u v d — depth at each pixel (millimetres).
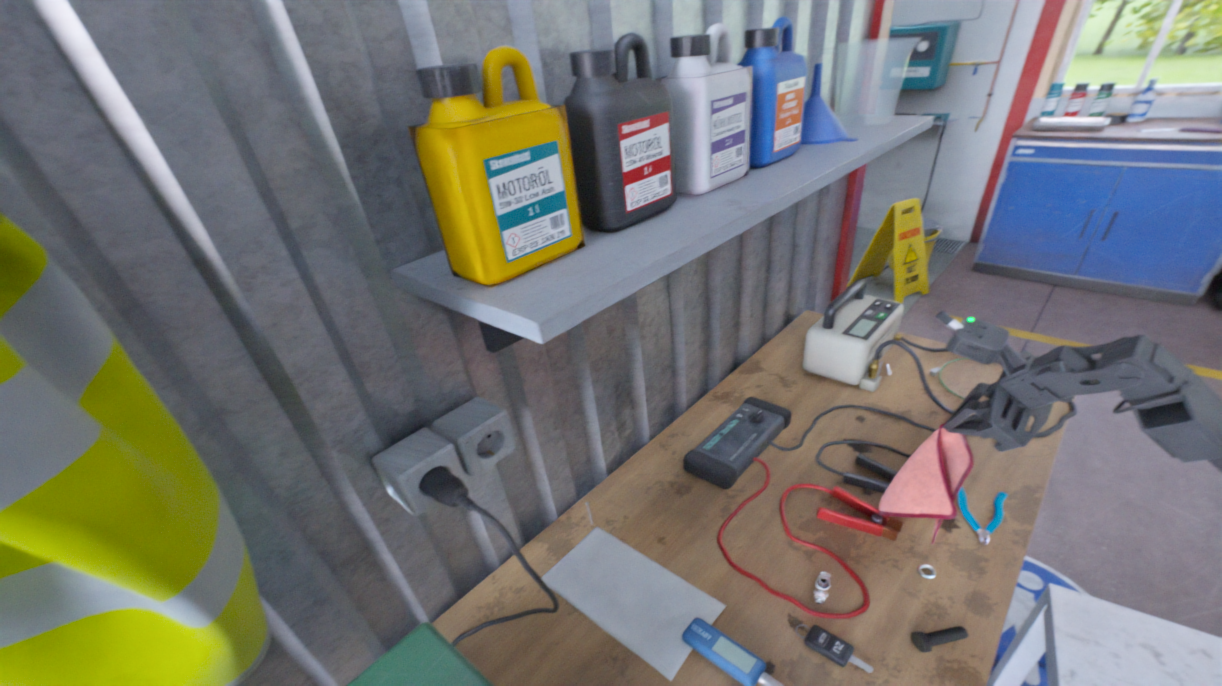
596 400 908
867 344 1111
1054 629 864
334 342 545
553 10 603
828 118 900
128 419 334
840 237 1575
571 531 896
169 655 401
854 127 998
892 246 3363
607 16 666
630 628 740
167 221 428
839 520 857
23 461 266
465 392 690
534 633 748
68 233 382
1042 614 934
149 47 378
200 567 354
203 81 404
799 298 1444
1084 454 2083
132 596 380
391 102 524
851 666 678
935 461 707
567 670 701
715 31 633
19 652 352
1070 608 890
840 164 776
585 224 597
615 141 533
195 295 457
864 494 914
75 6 349
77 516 287
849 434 1045
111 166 396
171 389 451
